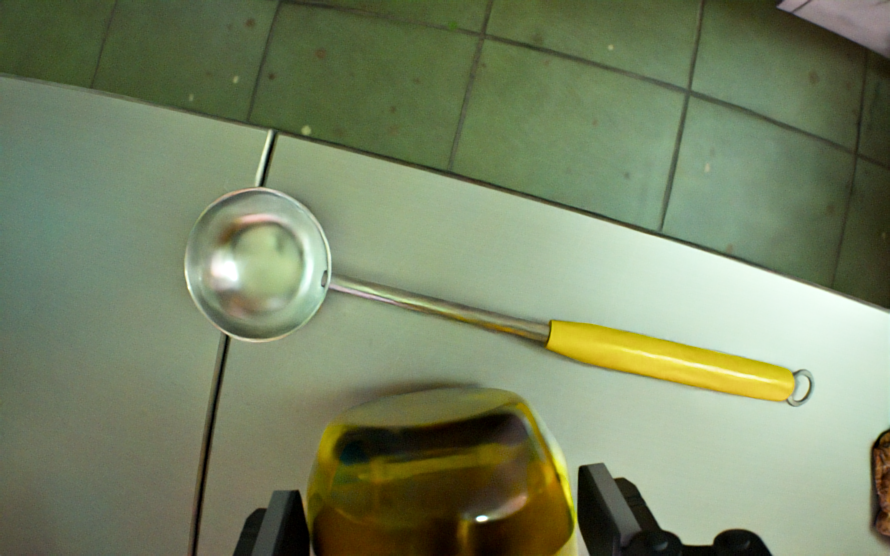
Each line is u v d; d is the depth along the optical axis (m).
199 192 0.221
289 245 0.219
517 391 0.219
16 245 0.229
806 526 0.215
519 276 0.216
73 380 0.231
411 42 0.861
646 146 0.850
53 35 0.897
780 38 0.821
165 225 0.223
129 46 0.889
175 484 0.231
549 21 0.846
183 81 0.887
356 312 0.221
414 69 0.863
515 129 0.861
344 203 0.218
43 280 0.229
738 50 0.828
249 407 0.226
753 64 0.828
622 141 0.852
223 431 0.228
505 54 0.854
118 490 0.234
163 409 0.229
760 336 0.211
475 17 0.853
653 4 0.833
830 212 0.835
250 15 0.873
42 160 0.226
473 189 0.215
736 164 0.842
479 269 0.217
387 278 0.219
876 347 0.208
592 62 0.849
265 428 0.226
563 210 0.213
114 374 0.229
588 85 0.849
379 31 0.863
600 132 0.853
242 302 0.218
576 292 0.215
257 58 0.877
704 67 0.834
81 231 0.226
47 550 0.240
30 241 0.228
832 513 0.214
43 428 0.234
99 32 0.891
